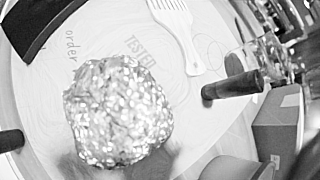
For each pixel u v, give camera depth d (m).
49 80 0.093
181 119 0.141
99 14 0.127
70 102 0.080
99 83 0.080
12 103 0.063
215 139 0.155
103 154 0.078
